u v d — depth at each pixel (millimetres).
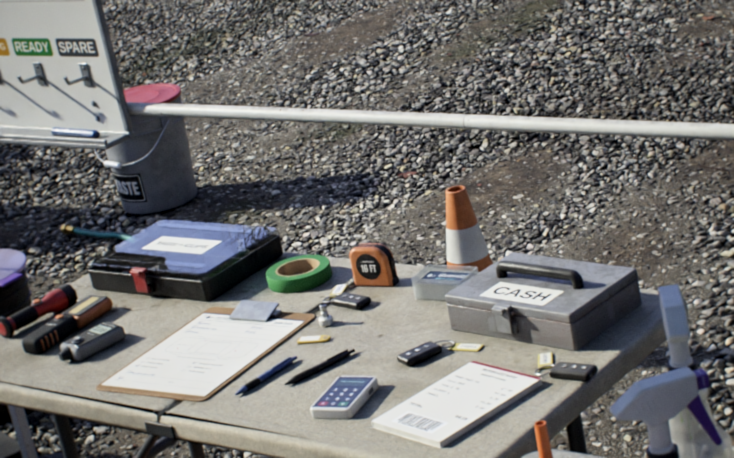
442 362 2778
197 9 9156
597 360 2681
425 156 6204
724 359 4311
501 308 2769
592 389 2628
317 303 3102
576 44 7209
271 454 2666
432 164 6108
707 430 1923
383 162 6236
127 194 6172
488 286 2864
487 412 2570
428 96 6887
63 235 6138
